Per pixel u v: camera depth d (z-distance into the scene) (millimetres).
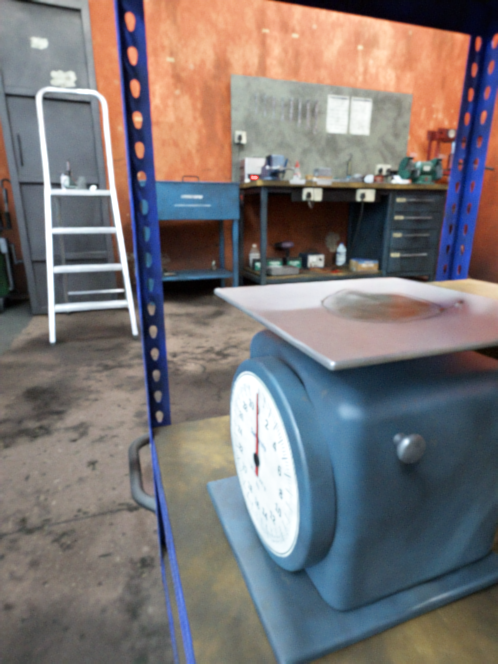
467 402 307
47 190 2052
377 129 3716
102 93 2991
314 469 293
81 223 2635
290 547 326
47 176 2074
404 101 3722
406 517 318
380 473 293
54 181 2488
